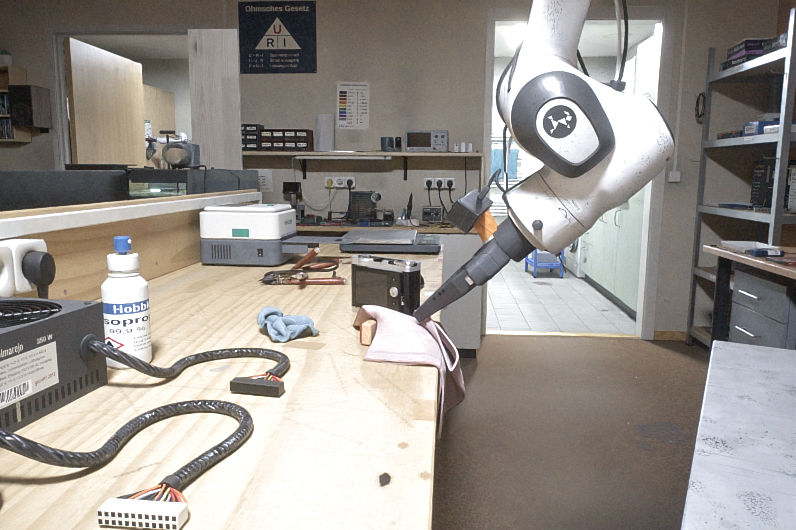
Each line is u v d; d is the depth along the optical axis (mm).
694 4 3655
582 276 6190
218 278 1238
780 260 2248
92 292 1014
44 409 542
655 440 2465
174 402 578
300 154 3688
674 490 2078
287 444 491
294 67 3885
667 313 3933
